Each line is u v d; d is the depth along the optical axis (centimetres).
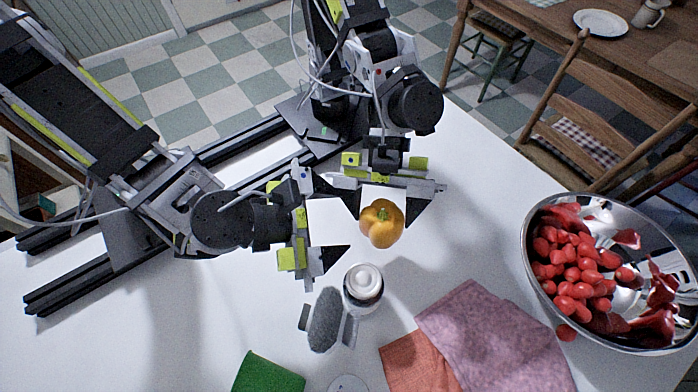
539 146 132.4
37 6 198.5
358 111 80.2
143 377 52.5
